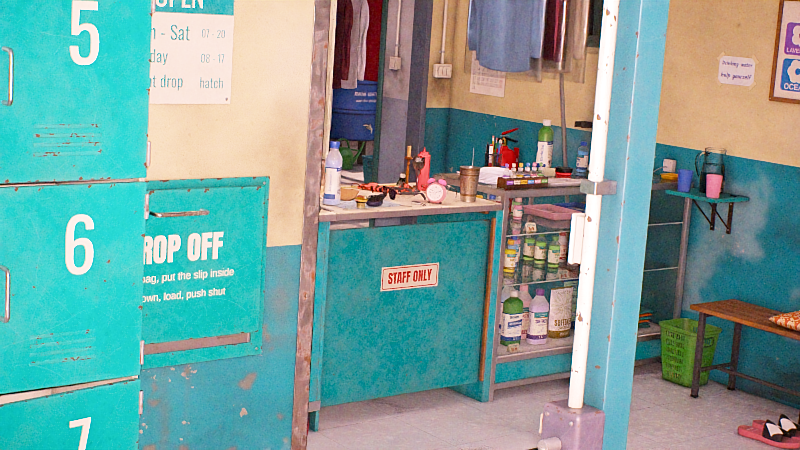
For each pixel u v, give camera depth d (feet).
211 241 11.068
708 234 21.587
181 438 11.318
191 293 11.040
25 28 8.326
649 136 6.553
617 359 6.696
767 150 20.593
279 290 11.655
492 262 19.333
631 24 6.415
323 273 17.569
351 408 19.023
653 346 21.826
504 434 18.330
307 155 11.570
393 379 18.692
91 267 8.883
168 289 10.904
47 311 8.745
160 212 10.738
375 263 18.145
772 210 20.578
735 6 20.927
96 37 8.622
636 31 6.392
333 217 17.353
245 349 11.526
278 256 11.587
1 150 8.368
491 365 19.682
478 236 19.180
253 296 11.410
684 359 21.097
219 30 10.845
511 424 18.778
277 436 11.915
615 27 6.374
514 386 20.617
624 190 6.514
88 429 9.010
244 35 11.008
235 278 11.271
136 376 9.301
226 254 11.177
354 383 18.288
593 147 6.472
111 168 8.847
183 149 10.853
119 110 8.810
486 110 25.690
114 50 8.715
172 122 10.751
